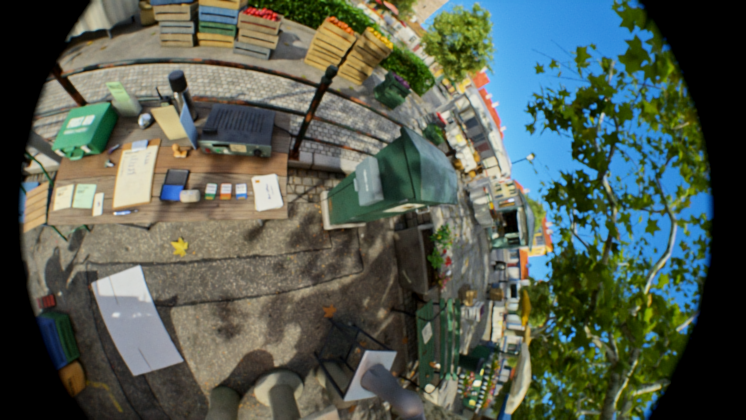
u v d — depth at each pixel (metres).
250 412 0.518
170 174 0.321
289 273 1.213
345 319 1.428
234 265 0.939
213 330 0.677
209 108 0.434
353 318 1.487
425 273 1.645
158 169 0.282
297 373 0.958
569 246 1.020
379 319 1.692
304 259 1.328
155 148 0.263
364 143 1.986
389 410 1.365
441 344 1.577
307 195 1.473
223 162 0.485
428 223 2.059
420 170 0.586
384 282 1.865
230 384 0.562
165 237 0.595
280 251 1.208
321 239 1.477
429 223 2.054
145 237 0.467
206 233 0.838
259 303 0.987
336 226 1.482
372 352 0.824
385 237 2.031
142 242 0.442
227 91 0.923
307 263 1.337
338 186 1.256
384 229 2.049
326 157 1.559
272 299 1.064
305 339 1.126
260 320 0.948
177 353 0.390
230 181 0.500
